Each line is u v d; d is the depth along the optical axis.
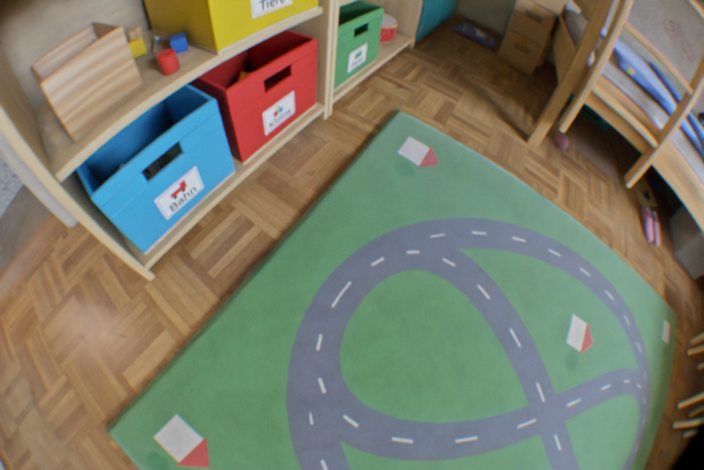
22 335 0.437
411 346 0.504
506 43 1.155
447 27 1.438
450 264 0.607
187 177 0.558
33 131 0.308
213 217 0.686
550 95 1.095
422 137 0.838
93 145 0.347
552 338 0.469
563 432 0.310
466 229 0.659
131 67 0.372
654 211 0.619
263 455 0.374
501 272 0.586
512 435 0.349
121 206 0.445
